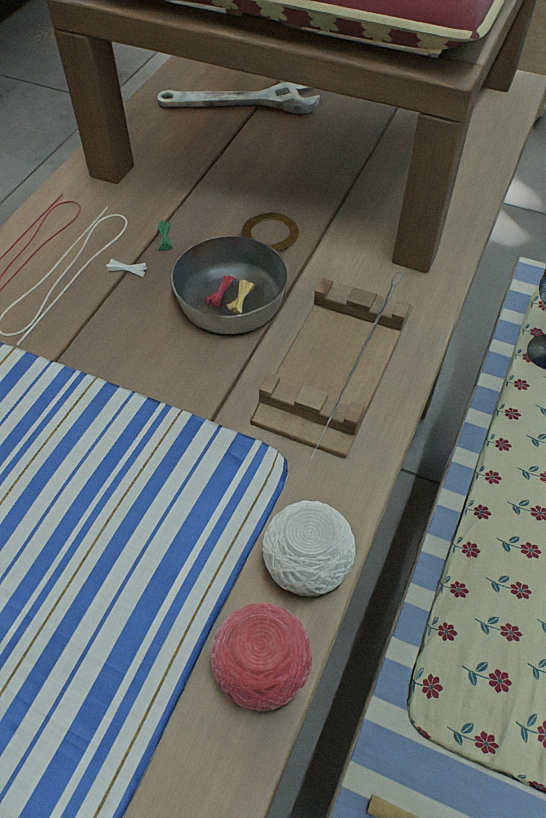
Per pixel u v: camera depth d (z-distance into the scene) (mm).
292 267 736
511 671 784
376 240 760
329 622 516
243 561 543
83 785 453
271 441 609
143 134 877
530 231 1848
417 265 725
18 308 704
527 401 1002
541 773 725
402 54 600
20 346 674
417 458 1442
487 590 839
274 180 822
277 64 620
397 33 569
